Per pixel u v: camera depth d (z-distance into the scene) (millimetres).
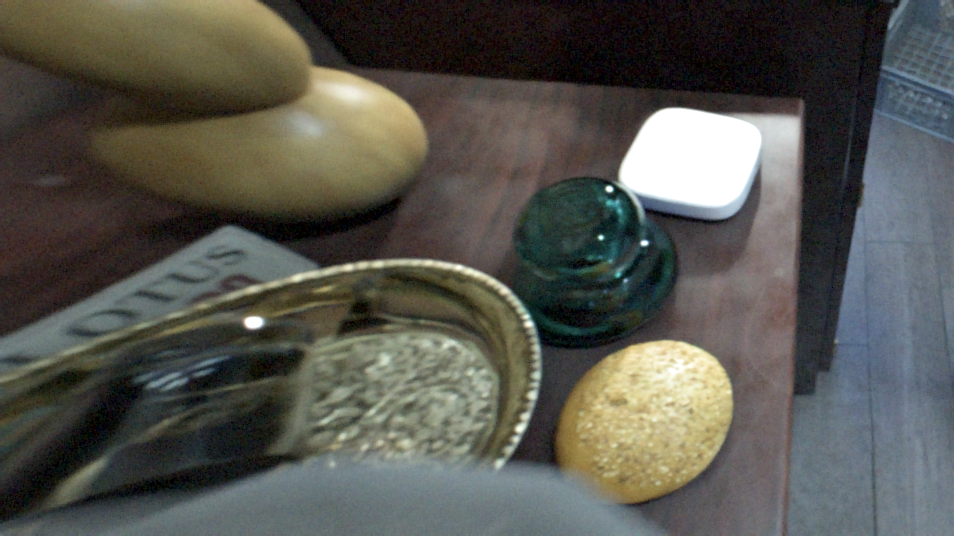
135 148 321
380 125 348
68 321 309
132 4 288
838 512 1041
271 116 325
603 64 549
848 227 765
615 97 459
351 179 341
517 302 325
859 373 1186
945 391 1188
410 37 521
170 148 320
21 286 348
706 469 317
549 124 436
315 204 340
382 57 535
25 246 358
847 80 579
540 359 339
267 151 324
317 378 324
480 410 320
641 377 305
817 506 1042
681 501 308
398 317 339
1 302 344
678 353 320
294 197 334
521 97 447
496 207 391
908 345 1234
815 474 1070
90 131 327
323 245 365
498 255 372
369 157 343
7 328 338
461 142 417
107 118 325
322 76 346
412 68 544
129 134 322
